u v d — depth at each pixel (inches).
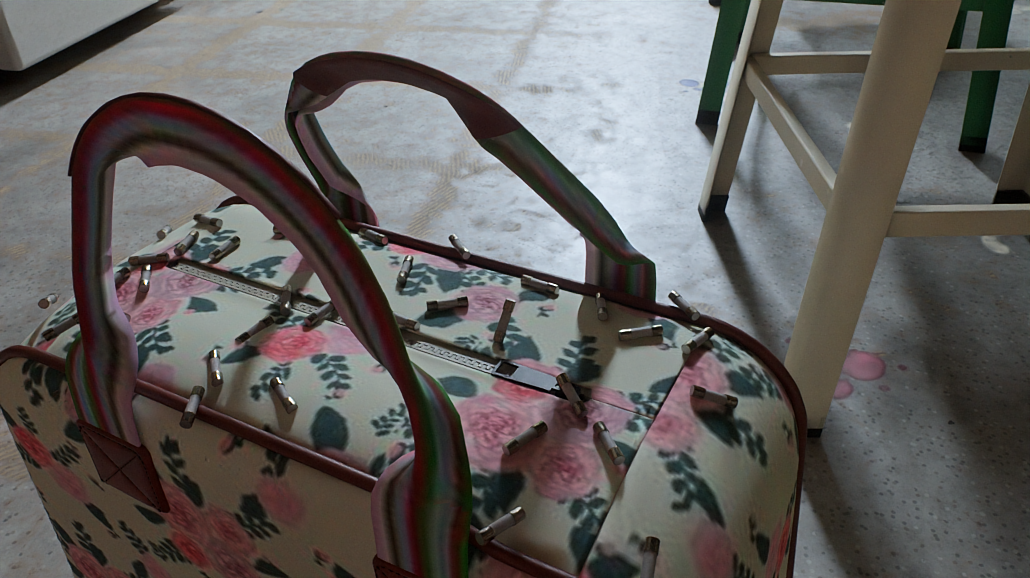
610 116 50.83
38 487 18.11
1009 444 27.35
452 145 47.88
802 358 26.37
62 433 15.70
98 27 62.33
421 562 11.61
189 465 13.81
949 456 26.97
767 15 34.50
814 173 26.68
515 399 13.52
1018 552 23.83
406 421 13.02
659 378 13.88
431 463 10.54
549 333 14.98
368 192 43.29
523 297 15.94
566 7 70.49
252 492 13.23
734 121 37.72
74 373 13.95
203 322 15.34
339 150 47.69
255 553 14.34
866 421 28.40
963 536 24.35
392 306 15.79
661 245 38.23
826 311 25.38
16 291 36.35
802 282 35.46
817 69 35.46
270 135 49.69
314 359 14.36
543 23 66.89
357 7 72.03
